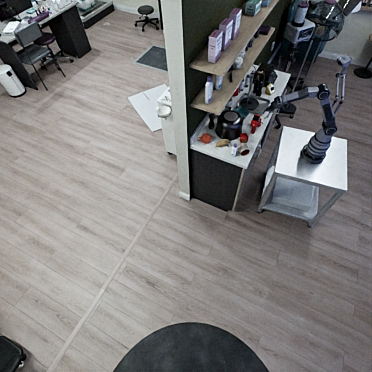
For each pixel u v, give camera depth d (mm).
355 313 2191
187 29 1361
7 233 2633
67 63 4401
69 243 2565
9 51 3495
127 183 2971
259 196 2856
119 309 2222
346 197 2839
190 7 1305
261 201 2548
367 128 3445
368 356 2024
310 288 2305
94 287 2326
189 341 2076
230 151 2079
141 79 4117
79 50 4411
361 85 3978
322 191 2886
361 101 3762
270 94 2463
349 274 2372
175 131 2005
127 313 2204
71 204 2819
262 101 2424
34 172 3074
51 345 2080
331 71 4197
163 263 2445
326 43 4265
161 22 4735
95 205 2809
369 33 3913
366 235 2586
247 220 2691
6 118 3621
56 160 3177
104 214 2746
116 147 3289
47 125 3534
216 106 1760
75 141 3356
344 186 2027
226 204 2615
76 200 2847
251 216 2717
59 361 2020
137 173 3050
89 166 3118
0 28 3532
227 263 2439
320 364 1994
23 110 3716
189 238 2585
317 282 2334
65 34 4190
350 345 2063
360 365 1992
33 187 2951
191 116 1907
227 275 2377
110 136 3401
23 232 2637
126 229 2646
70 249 2530
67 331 2133
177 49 1421
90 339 2099
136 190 2915
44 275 2391
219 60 1548
